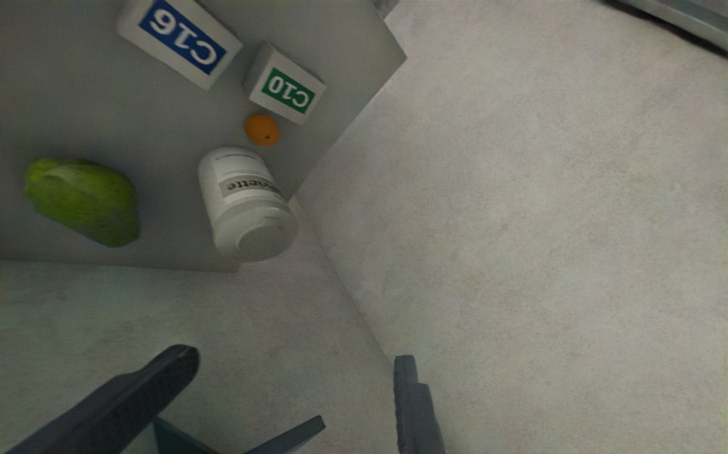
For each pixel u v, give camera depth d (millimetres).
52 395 266
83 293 351
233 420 397
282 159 464
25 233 298
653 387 534
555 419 609
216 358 443
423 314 790
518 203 708
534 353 649
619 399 559
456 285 757
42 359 277
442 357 750
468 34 834
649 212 574
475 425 688
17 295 293
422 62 902
